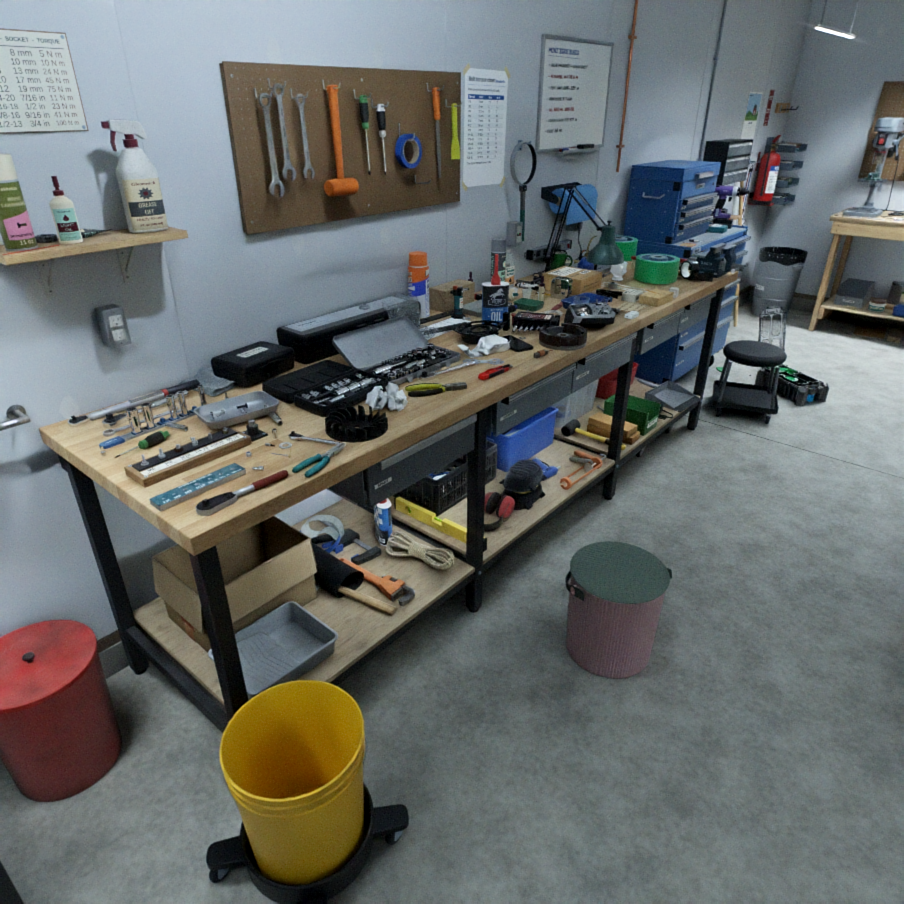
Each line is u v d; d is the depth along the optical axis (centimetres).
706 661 220.2
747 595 249.7
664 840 166.8
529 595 249.4
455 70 248.2
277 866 143.4
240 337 213.2
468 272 291.5
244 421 174.5
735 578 258.5
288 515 254.0
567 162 323.4
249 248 205.7
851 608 243.4
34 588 187.3
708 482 323.6
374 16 214.1
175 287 191.3
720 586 254.3
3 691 160.6
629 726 197.2
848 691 209.1
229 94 183.4
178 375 200.8
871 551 274.2
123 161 161.9
